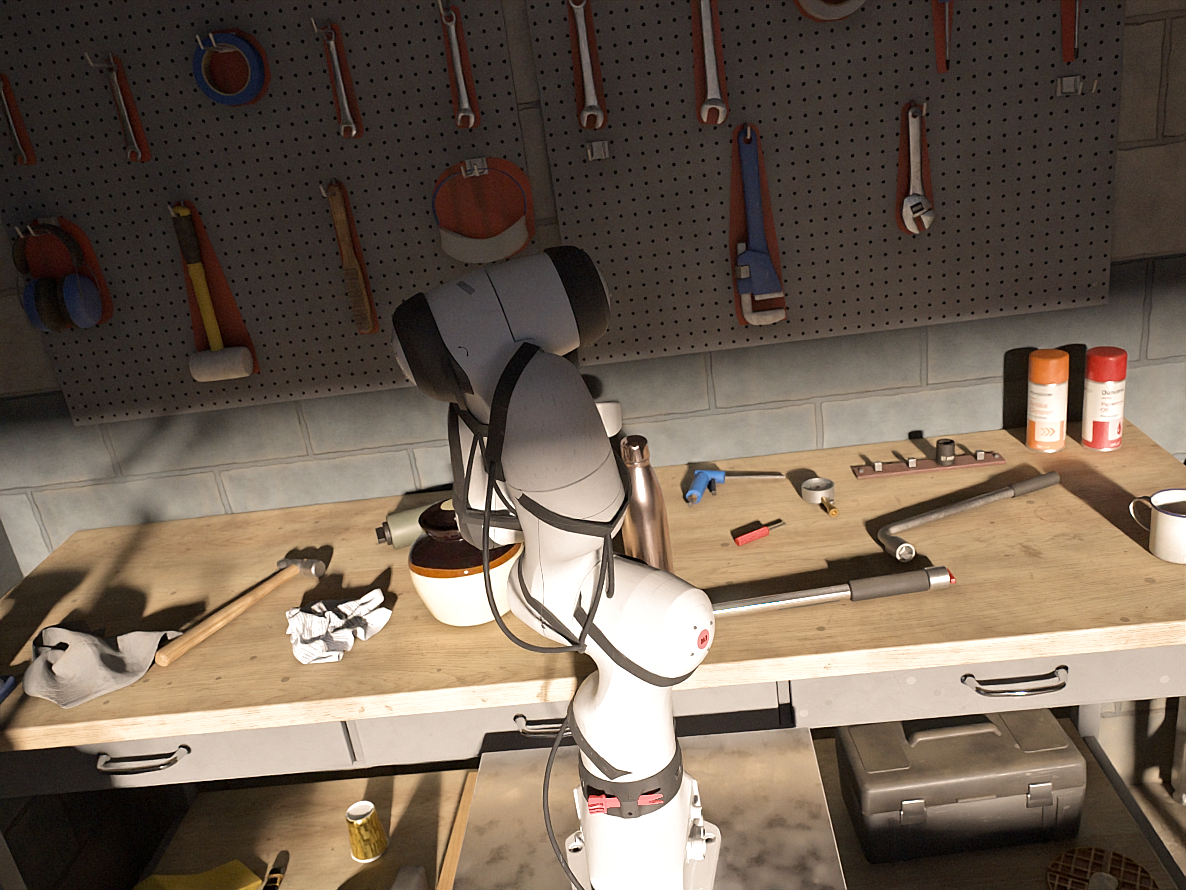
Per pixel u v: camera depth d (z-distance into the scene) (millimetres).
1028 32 1647
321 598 1677
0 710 1493
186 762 1525
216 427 1994
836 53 1669
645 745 1101
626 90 1703
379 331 1881
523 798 1318
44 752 1527
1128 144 1731
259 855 2072
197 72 1681
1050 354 1771
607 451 975
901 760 1815
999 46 1656
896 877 1803
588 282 969
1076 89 1671
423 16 1669
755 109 1707
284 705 1409
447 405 1959
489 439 942
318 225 1809
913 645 1338
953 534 1591
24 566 2133
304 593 1702
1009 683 1419
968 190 1746
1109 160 1719
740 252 1767
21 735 1445
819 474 1857
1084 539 1524
